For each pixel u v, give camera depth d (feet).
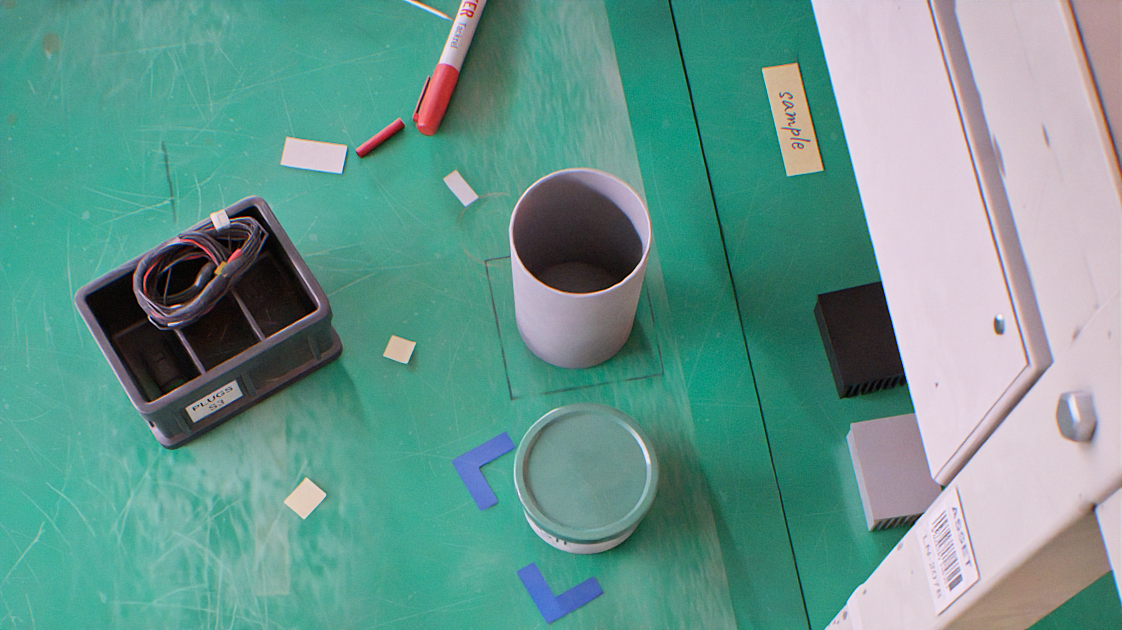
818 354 2.813
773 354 2.814
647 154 2.923
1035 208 1.172
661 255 2.867
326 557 2.725
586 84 2.965
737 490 2.744
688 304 2.840
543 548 2.722
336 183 2.919
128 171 2.934
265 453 2.779
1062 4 1.069
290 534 2.738
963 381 1.364
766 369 2.807
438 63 2.983
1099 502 1.141
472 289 2.856
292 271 2.738
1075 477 1.157
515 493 2.750
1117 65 1.057
